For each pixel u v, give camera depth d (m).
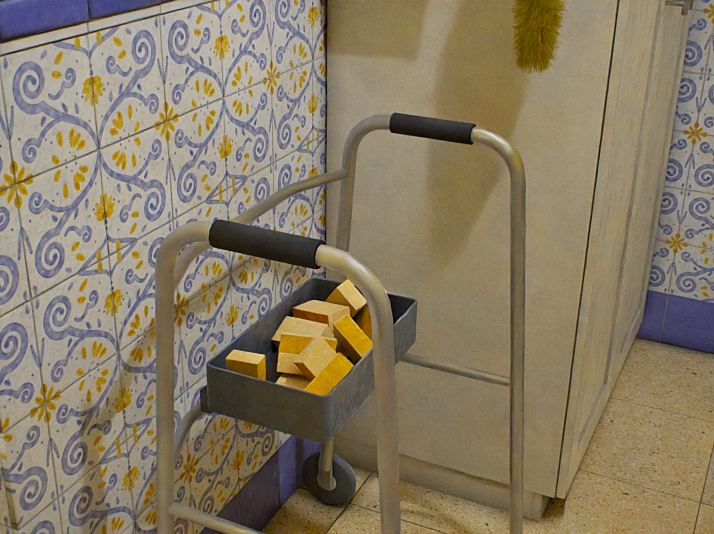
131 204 1.337
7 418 1.191
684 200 2.504
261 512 1.918
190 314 1.533
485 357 1.882
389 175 1.824
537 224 1.732
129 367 1.408
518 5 1.539
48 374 1.246
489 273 1.810
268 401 1.361
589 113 1.618
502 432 1.930
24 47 1.095
